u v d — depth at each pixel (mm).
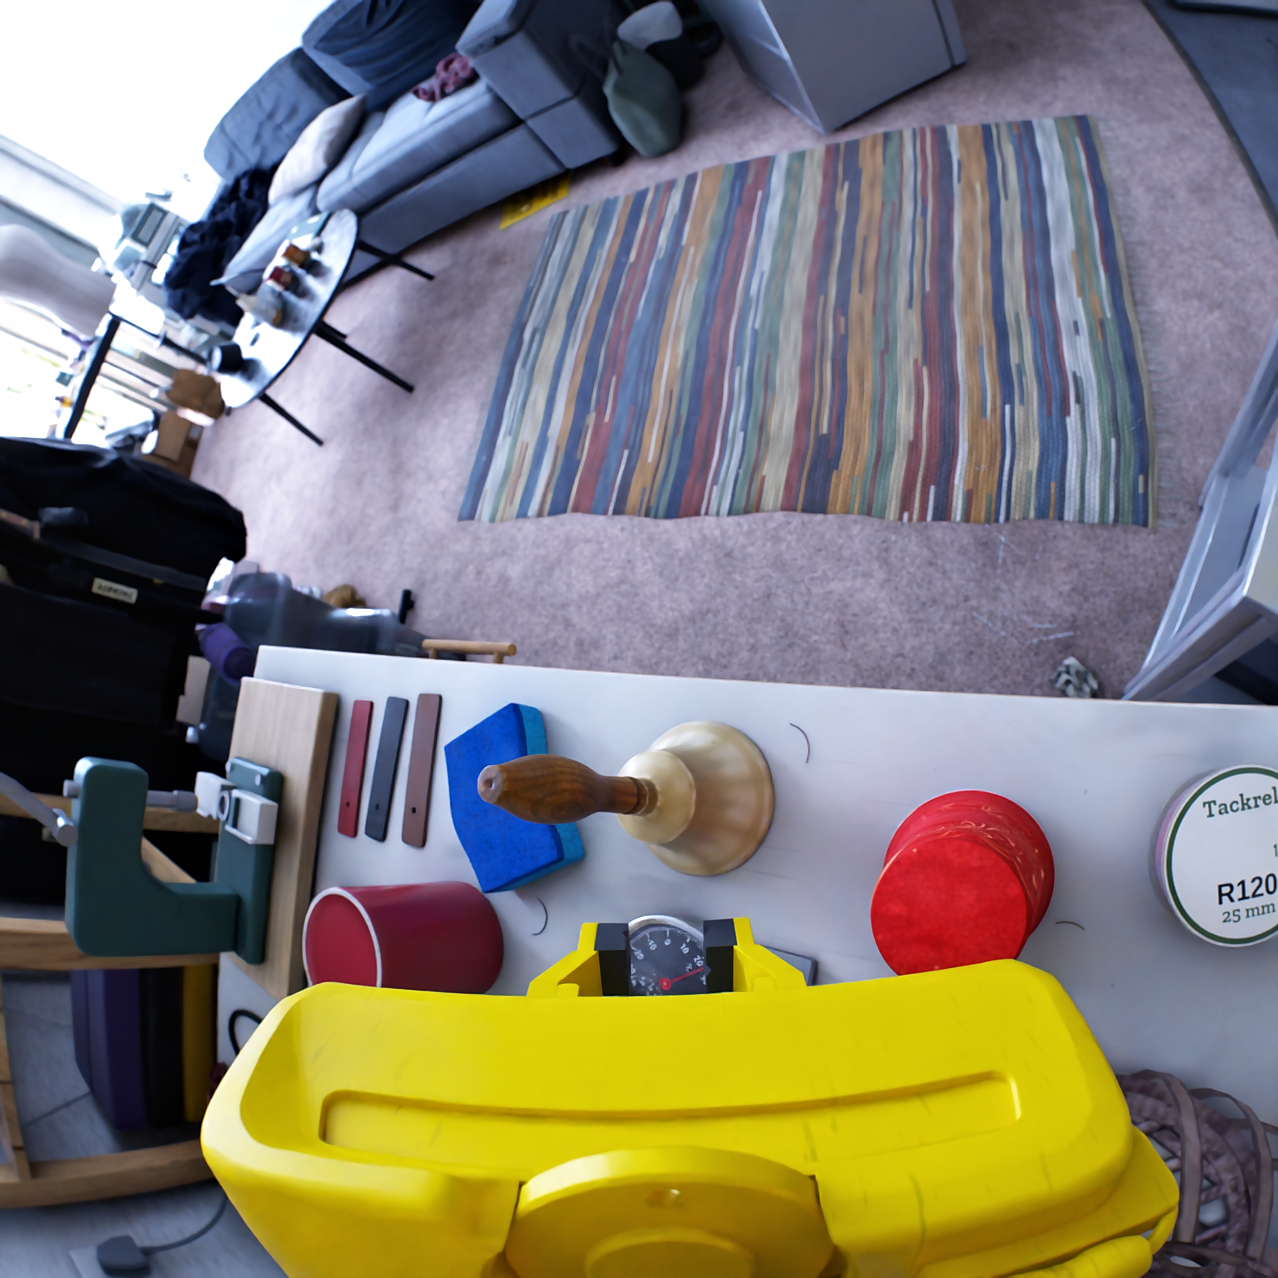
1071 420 949
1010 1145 91
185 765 1438
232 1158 84
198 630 1762
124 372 2730
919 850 187
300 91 1827
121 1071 516
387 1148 102
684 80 1619
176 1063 577
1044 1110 97
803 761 323
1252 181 791
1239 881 187
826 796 313
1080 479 927
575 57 1386
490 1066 125
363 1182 83
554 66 1322
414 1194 81
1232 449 640
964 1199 82
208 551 1301
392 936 321
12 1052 570
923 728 296
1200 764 228
